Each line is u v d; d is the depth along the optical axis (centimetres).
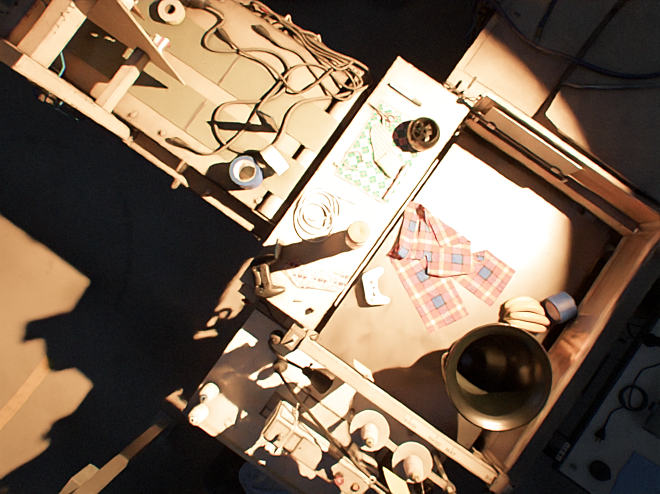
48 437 238.9
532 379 132.5
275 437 131.8
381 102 150.0
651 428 165.0
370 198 148.5
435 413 160.6
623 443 165.0
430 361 161.7
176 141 151.4
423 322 162.5
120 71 138.1
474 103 156.4
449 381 129.0
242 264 244.6
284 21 160.7
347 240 133.2
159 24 156.1
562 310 151.7
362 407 158.7
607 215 154.2
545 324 156.4
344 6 253.3
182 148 153.7
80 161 247.8
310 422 158.1
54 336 242.1
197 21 156.4
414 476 118.2
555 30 157.7
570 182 154.5
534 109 156.0
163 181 247.2
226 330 242.4
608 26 153.8
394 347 161.9
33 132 248.7
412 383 161.2
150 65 155.2
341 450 127.2
